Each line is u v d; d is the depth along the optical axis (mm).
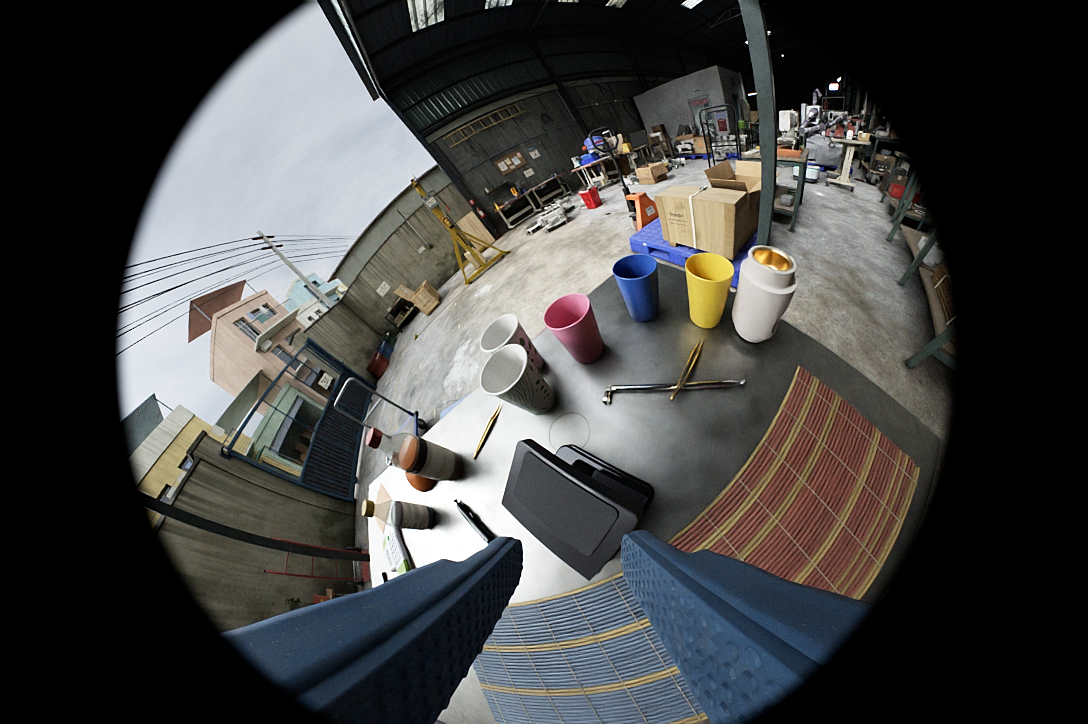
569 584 139
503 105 2718
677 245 1159
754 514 85
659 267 366
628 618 80
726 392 180
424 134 2549
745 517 90
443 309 3648
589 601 113
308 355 2418
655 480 179
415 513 258
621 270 298
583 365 334
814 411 83
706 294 193
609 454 229
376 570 234
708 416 182
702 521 117
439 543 244
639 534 51
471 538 232
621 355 305
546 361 383
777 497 76
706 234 834
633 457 211
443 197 3990
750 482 107
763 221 319
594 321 279
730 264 166
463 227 4716
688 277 208
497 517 242
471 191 4208
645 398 246
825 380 82
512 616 121
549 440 286
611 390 276
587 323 264
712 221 726
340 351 3285
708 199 644
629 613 85
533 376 263
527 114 3116
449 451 334
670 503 153
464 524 254
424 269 4939
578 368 336
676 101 2155
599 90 2802
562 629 94
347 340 3683
